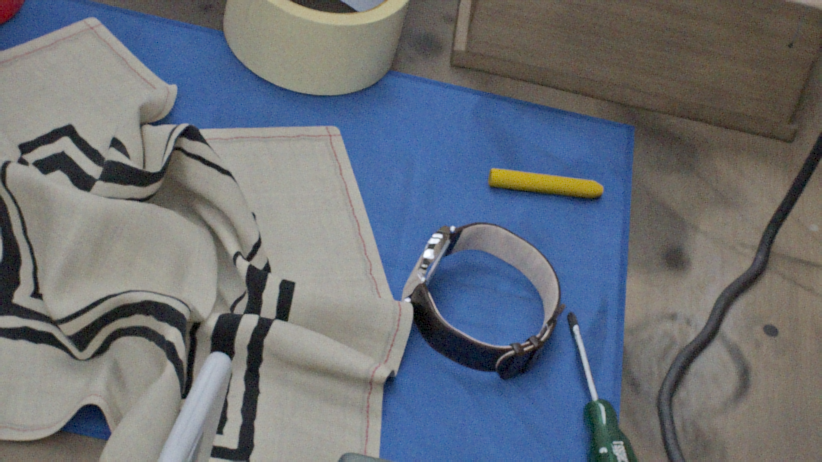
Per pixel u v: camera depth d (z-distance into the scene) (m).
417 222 1.279
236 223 1.201
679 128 1.377
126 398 1.150
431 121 1.335
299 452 1.155
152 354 1.153
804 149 1.386
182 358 1.118
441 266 1.261
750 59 1.347
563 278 1.273
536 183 1.306
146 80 1.307
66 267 1.152
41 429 1.131
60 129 1.269
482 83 1.368
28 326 1.166
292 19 1.295
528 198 1.309
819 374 1.266
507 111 1.353
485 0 1.338
